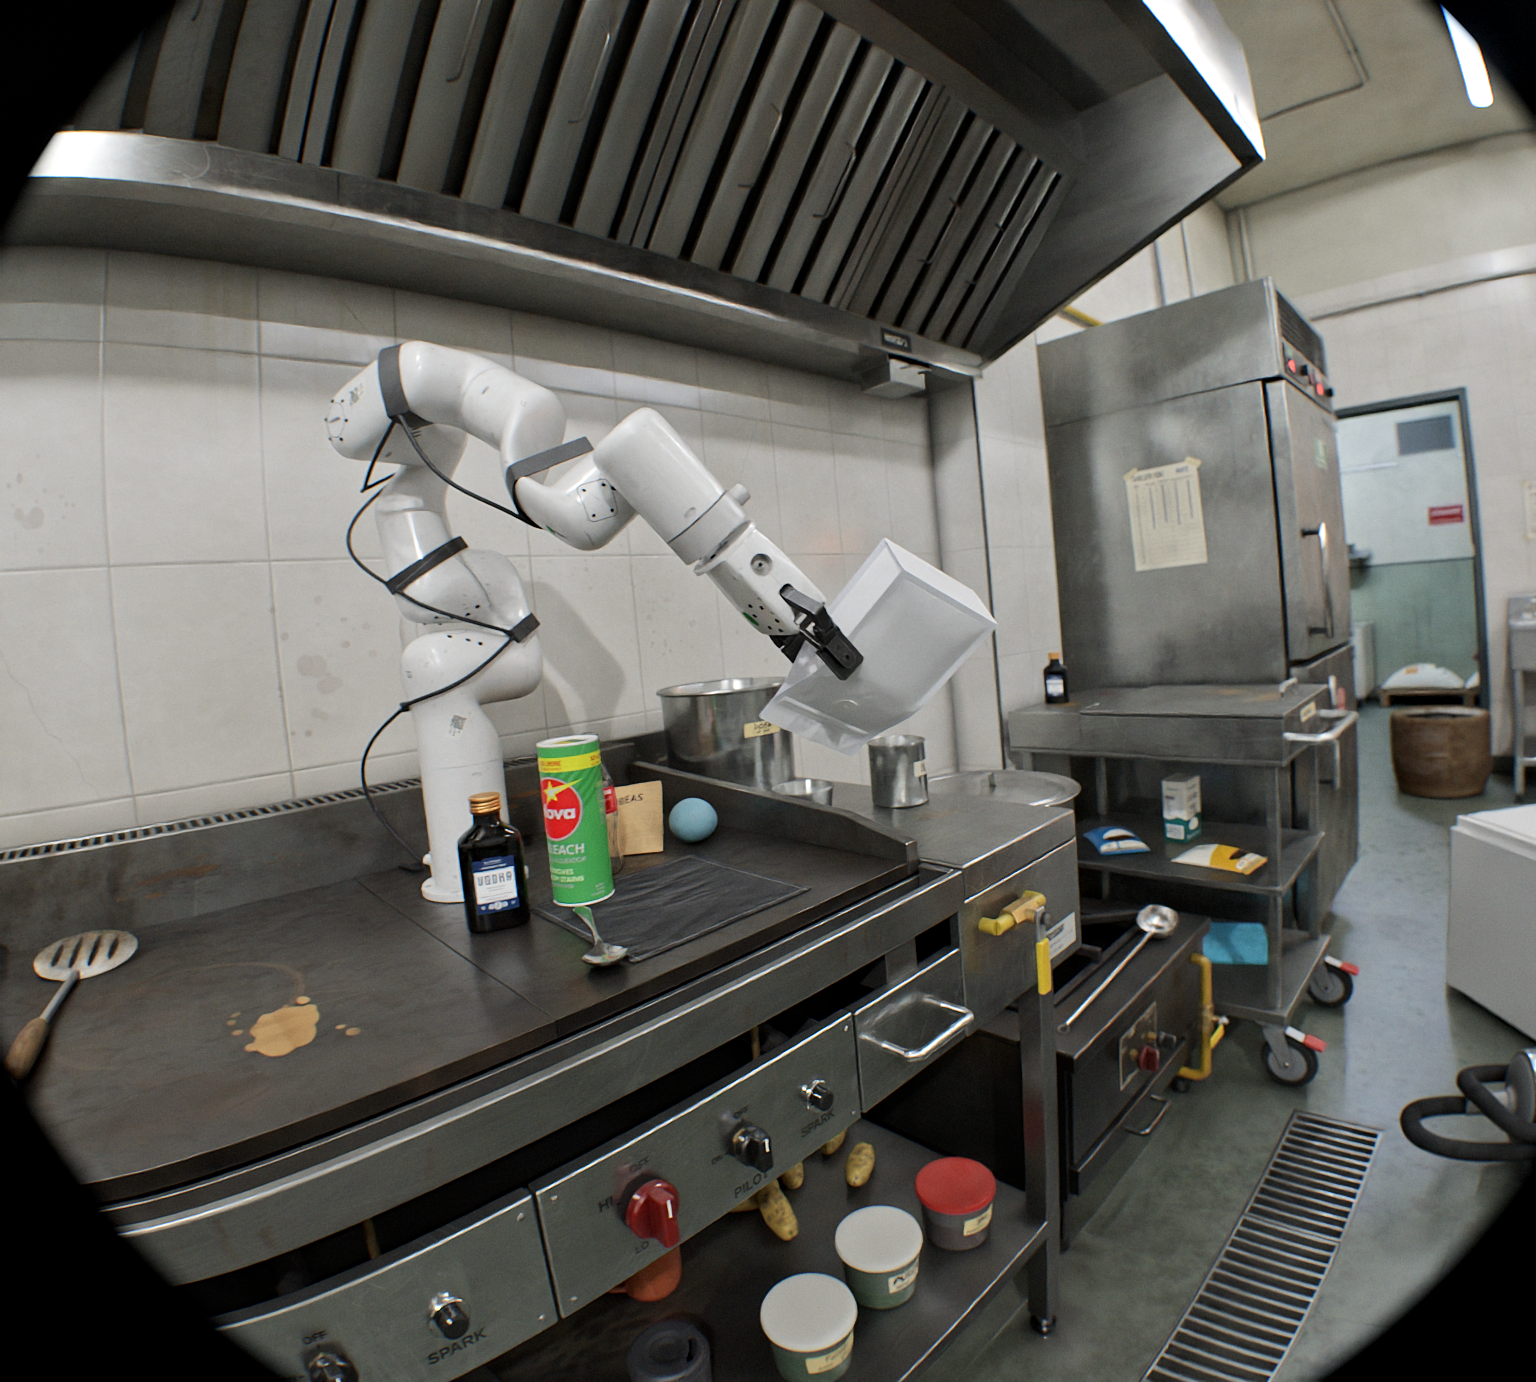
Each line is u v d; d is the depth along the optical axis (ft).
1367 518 21.328
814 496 5.993
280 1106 1.531
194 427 3.206
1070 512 8.099
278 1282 1.410
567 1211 1.683
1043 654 7.427
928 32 4.228
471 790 2.934
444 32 2.926
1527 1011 5.139
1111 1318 3.587
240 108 2.668
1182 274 12.475
